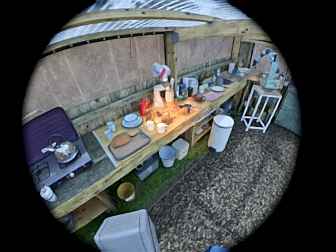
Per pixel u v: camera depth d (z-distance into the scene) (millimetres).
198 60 2208
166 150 2059
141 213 884
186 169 1930
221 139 1953
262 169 1783
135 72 1496
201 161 2026
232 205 1448
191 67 2109
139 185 1774
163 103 1778
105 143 1231
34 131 930
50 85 965
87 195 915
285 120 2330
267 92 1969
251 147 2157
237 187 1624
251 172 1774
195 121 1564
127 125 1434
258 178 1681
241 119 2755
